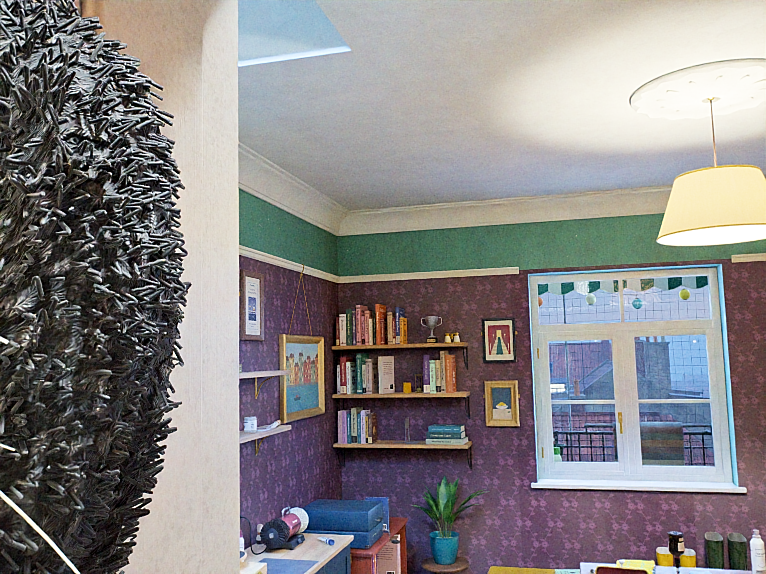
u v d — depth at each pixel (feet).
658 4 6.946
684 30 7.529
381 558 14.203
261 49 8.109
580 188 14.737
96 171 0.476
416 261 16.351
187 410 1.068
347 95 9.165
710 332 15.080
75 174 0.474
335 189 14.296
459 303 15.995
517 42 7.721
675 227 8.829
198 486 1.087
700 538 14.273
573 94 9.327
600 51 8.006
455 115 10.035
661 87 9.036
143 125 0.520
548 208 15.556
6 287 0.452
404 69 8.375
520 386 15.474
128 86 0.519
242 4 8.230
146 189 0.500
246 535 11.566
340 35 7.868
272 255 12.960
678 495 14.452
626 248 15.174
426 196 15.130
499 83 8.883
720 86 8.913
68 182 0.471
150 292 0.487
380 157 12.068
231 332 1.296
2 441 0.437
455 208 15.895
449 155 12.049
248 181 12.121
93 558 0.536
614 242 15.250
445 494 15.265
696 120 10.516
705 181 8.727
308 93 9.062
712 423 14.945
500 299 15.765
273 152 11.621
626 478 15.217
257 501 12.022
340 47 7.854
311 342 14.691
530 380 15.430
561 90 9.173
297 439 13.877
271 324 12.953
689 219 8.695
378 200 15.405
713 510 14.259
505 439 15.450
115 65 0.520
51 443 0.444
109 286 0.465
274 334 13.061
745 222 8.345
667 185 14.636
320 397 15.057
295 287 14.177
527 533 15.146
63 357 0.452
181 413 1.051
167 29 1.068
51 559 0.456
